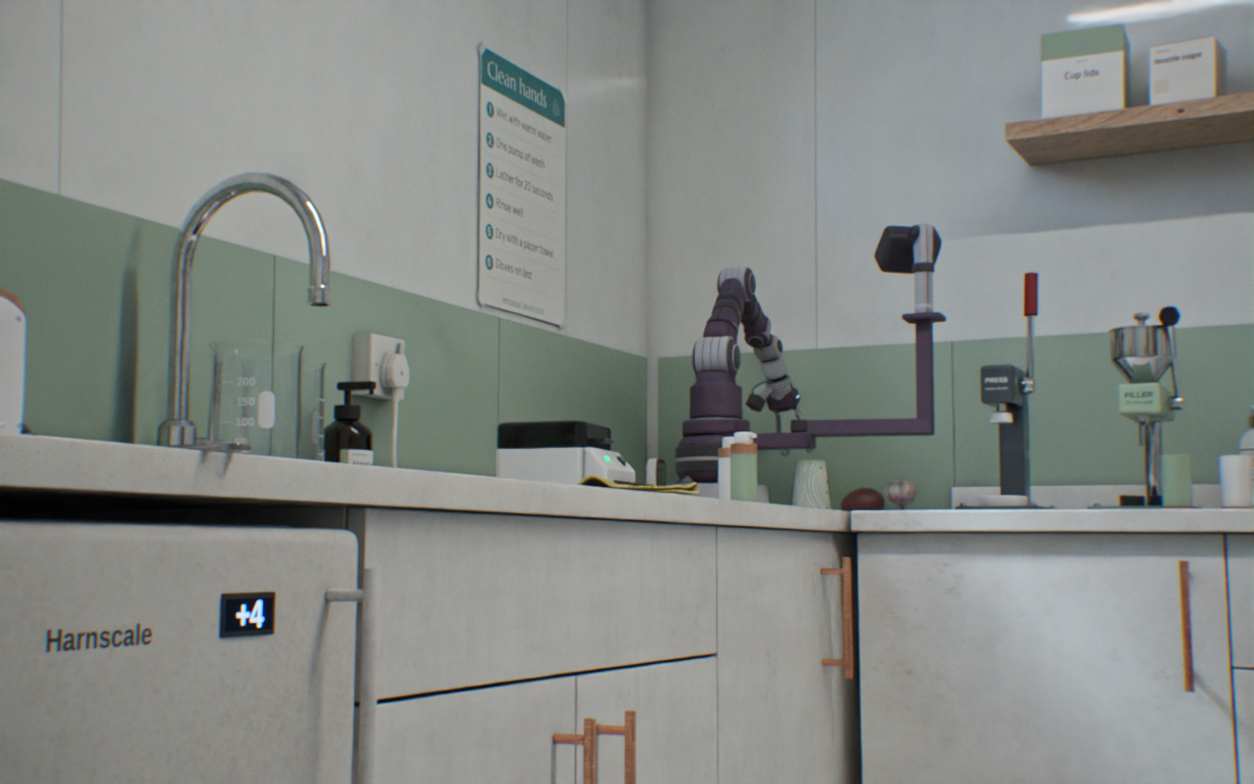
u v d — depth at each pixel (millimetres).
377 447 2364
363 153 2371
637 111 3258
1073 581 2283
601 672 1696
